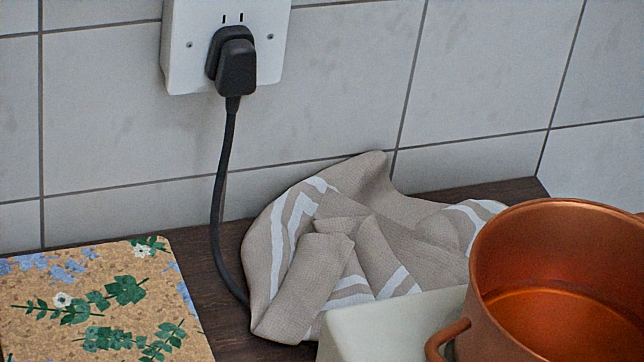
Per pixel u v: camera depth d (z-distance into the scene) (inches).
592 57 42.63
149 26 35.55
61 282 38.03
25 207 38.12
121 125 37.45
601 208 32.43
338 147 41.15
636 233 32.28
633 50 43.13
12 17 33.72
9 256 38.79
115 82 36.37
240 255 40.21
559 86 42.96
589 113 44.38
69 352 35.95
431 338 29.07
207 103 38.08
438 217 39.99
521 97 42.65
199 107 38.07
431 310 34.23
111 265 38.87
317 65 38.64
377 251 39.03
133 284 38.38
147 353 36.34
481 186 44.40
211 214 38.13
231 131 36.21
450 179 44.00
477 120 42.61
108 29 35.11
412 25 38.94
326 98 39.62
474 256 30.44
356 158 41.37
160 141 38.37
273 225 40.04
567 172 46.00
